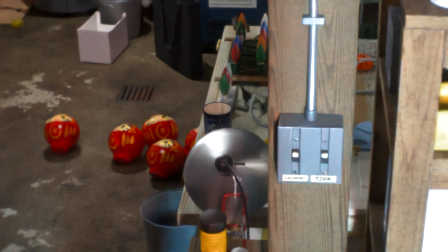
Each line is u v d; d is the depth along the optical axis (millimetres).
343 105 1460
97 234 3556
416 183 1471
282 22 1401
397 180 1471
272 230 1589
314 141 1435
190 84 4753
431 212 1563
